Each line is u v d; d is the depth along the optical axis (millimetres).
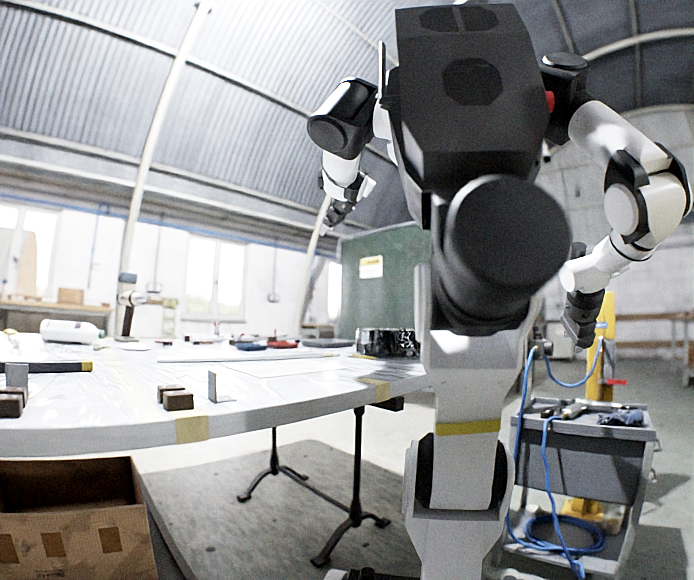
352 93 576
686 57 3138
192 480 1399
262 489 1403
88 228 2957
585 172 5965
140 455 1568
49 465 657
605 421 727
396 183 5327
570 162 6216
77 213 2871
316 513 1223
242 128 3430
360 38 3344
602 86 4625
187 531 985
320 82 3560
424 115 380
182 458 1632
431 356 492
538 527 880
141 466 1441
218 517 1118
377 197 5223
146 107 2699
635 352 4883
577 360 5535
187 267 3829
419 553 473
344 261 3849
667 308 4515
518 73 351
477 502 447
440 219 323
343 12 3015
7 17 1456
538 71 344
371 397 656
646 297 4843
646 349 4730
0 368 410
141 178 2855
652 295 4758
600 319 1116
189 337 1414
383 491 1428
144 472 1384
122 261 2962
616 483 639
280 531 1073
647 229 347
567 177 6266
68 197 2779
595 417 831
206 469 1543
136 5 2086
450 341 516
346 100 566
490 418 450
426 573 421
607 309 1099
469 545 436
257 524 1105
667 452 1310
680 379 2902
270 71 3196
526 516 965
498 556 818
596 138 401
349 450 1963
